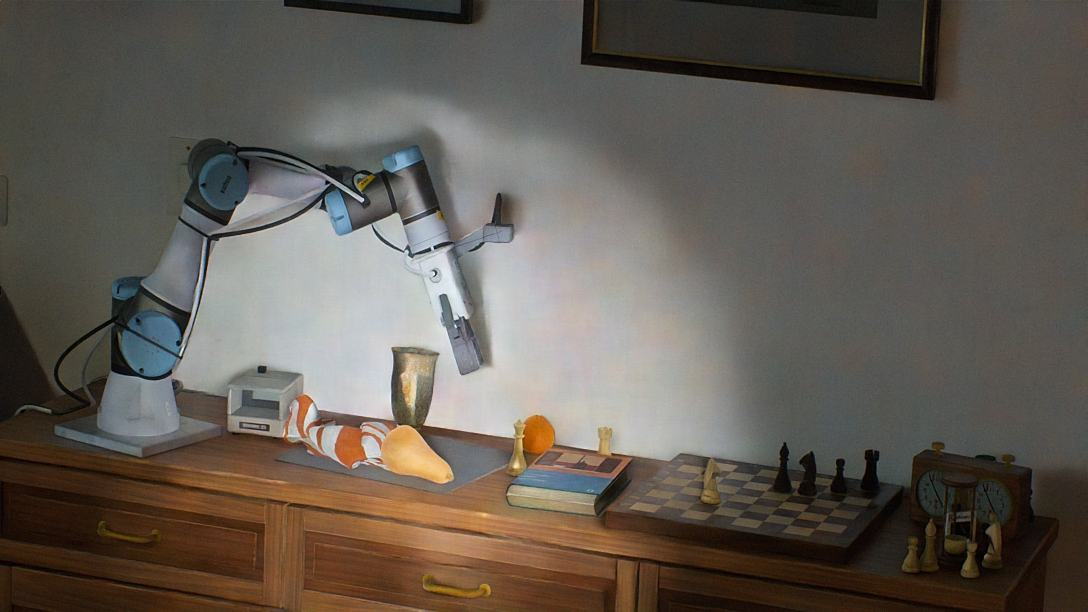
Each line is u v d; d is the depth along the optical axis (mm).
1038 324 4391
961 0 4358
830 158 4461
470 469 4492
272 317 4817
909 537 4105
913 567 4102
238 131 4788
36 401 4991
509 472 4479
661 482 4400
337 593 4384
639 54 4523
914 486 4337
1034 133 4350
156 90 4827
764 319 4534
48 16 4874
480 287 4685
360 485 4384
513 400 4695
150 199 4861
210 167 4372
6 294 4980
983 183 4387
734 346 4557
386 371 4762
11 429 4582
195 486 4432
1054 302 4378
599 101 4572
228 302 4840
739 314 4546
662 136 4546
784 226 4501
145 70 4829
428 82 4663
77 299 4935
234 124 4789
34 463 4530
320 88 4728
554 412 4674
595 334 4631
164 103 4826
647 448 4630
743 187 4514
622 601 4223
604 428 4568
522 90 4612
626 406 4631
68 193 4911
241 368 4850
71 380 4962
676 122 4535
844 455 4523
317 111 4736
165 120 4830
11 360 4995
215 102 4795
